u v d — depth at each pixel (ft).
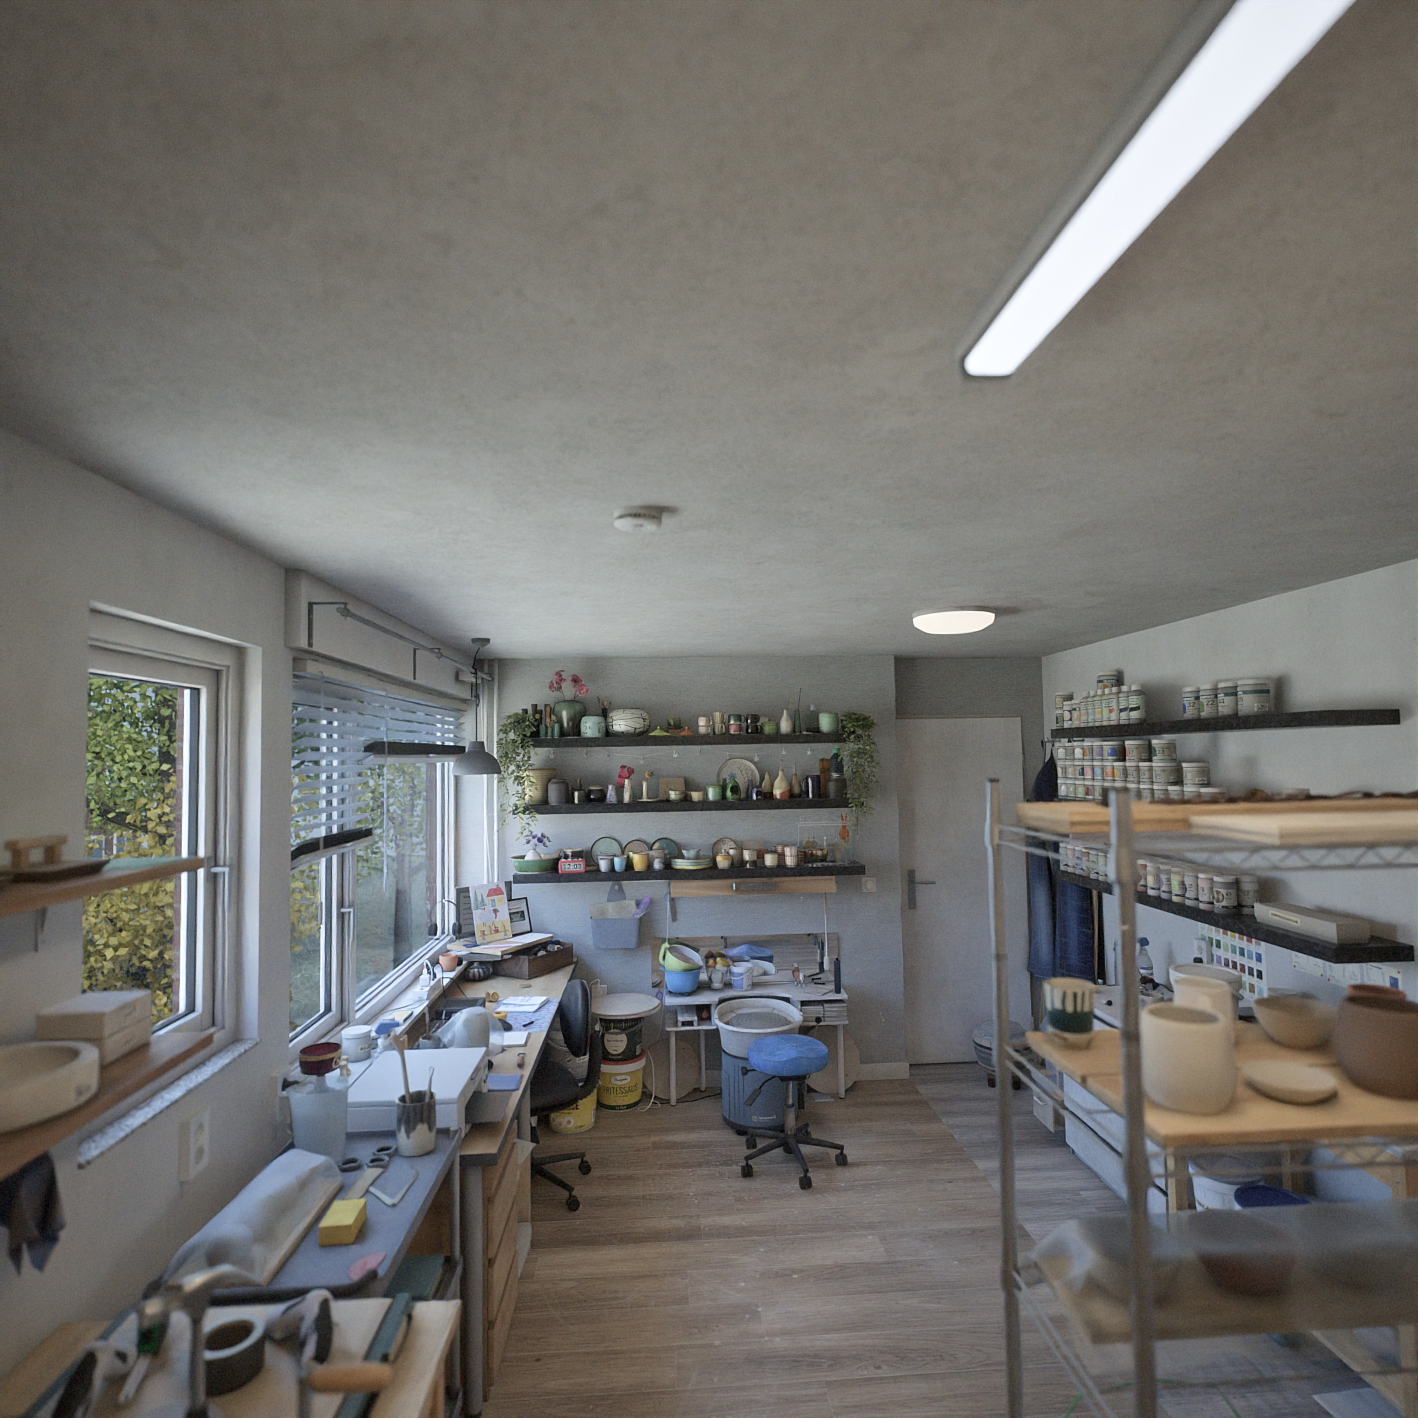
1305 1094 3.825
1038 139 2.650
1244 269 3.393
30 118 2.493
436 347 3.917
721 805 15.341
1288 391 4.568
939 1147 13.260
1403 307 3.710
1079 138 2.649
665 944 15.636
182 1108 6.435
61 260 3.194
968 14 2.196
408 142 2.616
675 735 15.832
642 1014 14.512
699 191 2.867
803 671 16.430
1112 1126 11.665
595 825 16.023
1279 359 4.188
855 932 16.221
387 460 5.376
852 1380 8.365
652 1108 14.921
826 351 4.022
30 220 2.957
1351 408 4.814
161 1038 5.087
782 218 3.019
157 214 2.937
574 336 3.837
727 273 3.357
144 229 3.018
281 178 2.767
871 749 16.431
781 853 15.729
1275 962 10.856
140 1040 4.930
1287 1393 8.104
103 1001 4.824
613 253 3.211
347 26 2.200
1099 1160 12.028
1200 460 5.643
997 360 3.717
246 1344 4.340
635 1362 8.667
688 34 2.242
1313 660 10.155
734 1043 13.832
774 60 2.331
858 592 10.063
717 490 6.101
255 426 4.797
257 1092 7.621
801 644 14.736
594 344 3.915
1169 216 3.046
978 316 3.665
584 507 6.458
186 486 5.809
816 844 15.588
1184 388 4.507
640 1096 15.065
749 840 16.189
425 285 3.405
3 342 3.801
